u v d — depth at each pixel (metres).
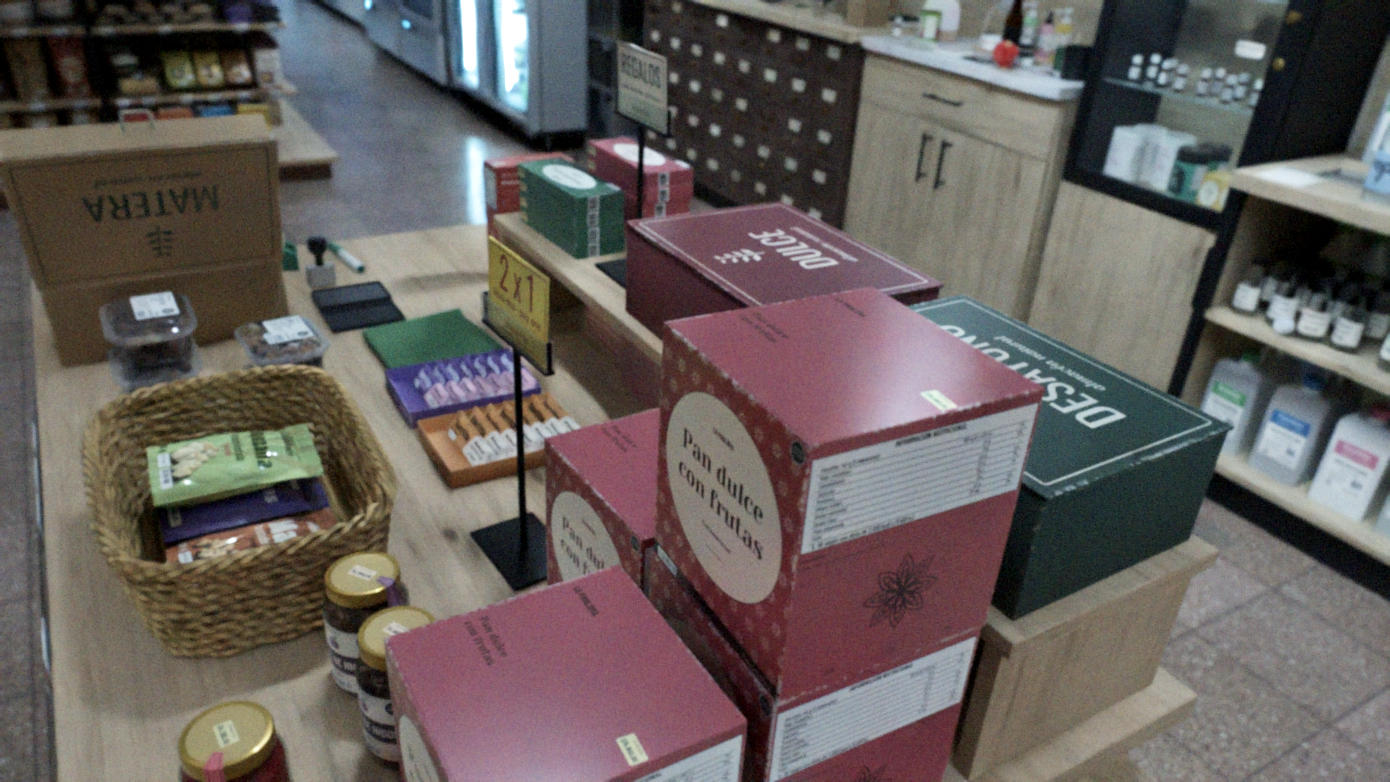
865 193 3.755
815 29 3.698
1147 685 0.923
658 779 0.591
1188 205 2.703
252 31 4.781
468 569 1.023
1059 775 0.833
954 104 3.224
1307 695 2.063
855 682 0.657
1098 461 0.743
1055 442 0.765
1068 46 3.006
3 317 3.285
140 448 1.187
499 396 1.301
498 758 0.577
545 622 0.680
